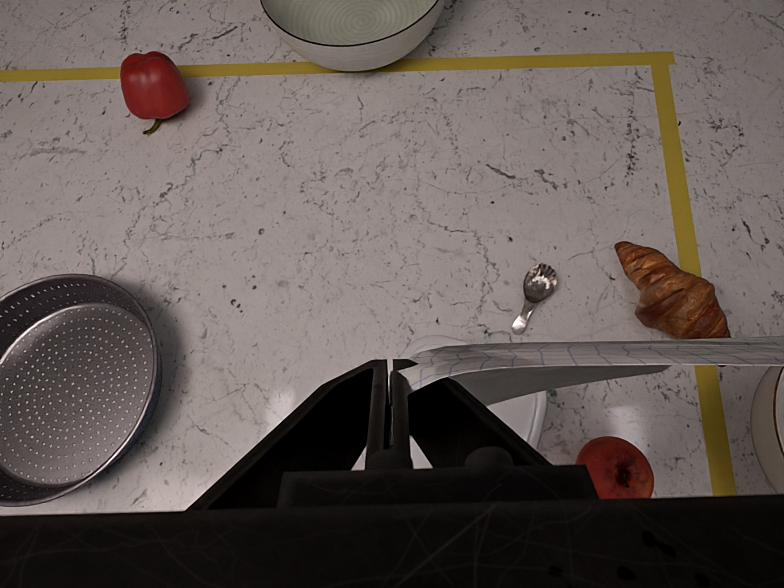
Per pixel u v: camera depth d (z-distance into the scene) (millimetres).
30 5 824
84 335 613
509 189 639
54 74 767
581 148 651
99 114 733
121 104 736
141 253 648
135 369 593
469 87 699
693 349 99
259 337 596
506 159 654
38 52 785
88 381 593
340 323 594
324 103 708
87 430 573
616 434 529
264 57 746
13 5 827
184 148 700
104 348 605
